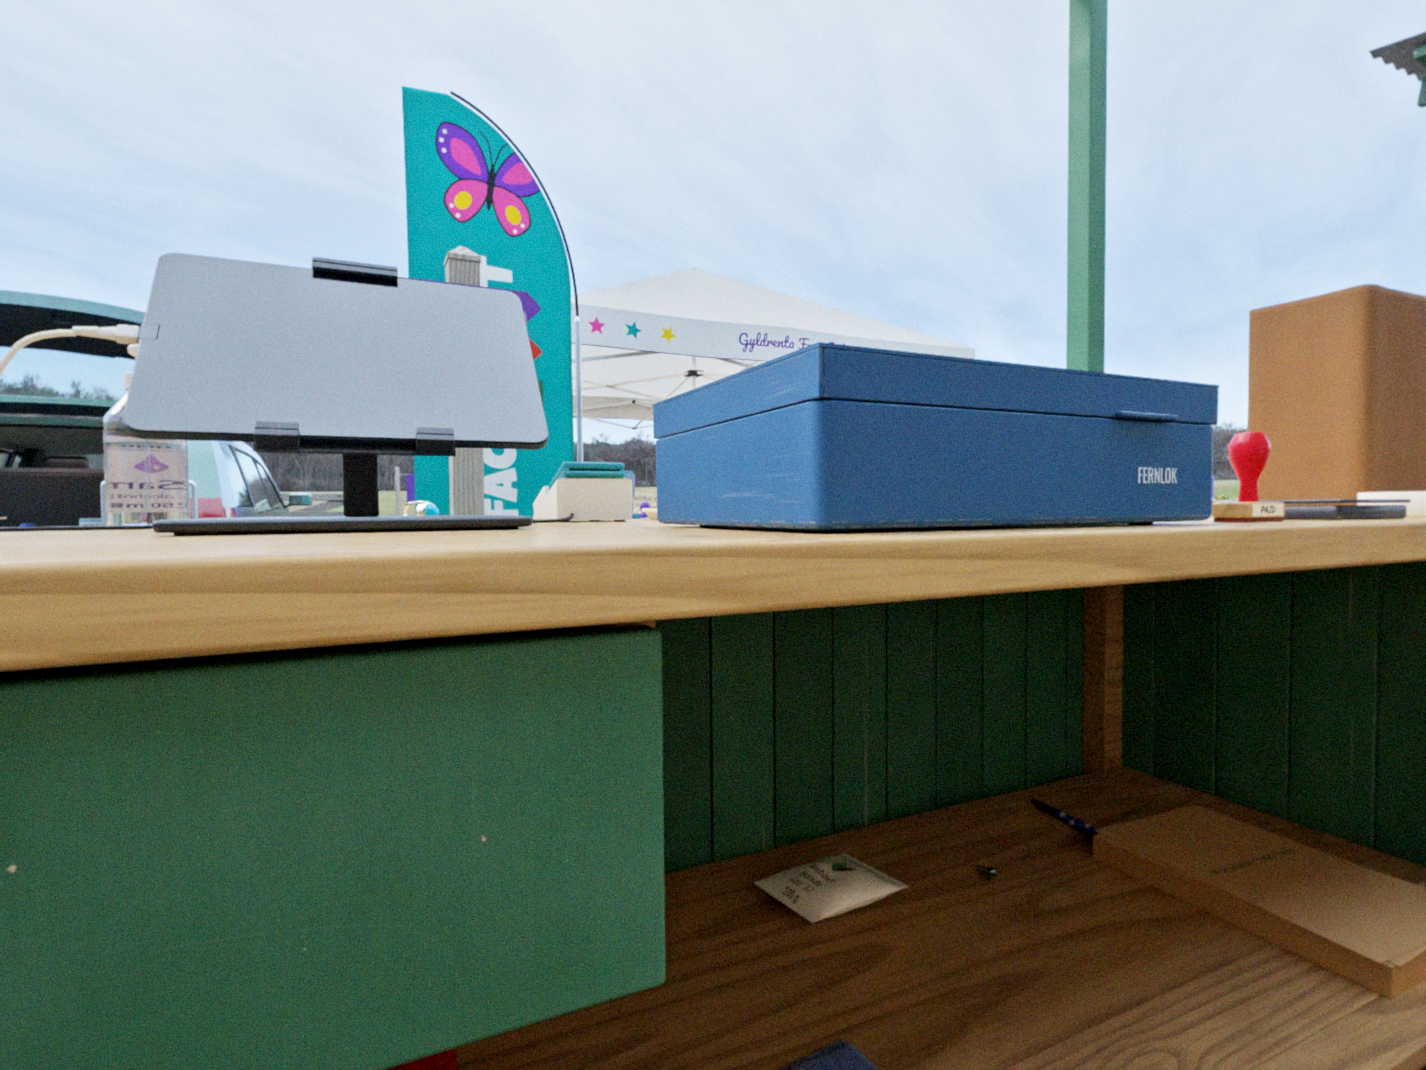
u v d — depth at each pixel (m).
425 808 0.251
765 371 0.373
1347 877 0.815
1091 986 0.684
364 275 0.559
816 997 0.672
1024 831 1.012
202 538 0.357
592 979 0.278
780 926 0.787
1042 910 0.814
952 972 0.707
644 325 4.187
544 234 2.559
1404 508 0.564
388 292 0.561
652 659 0.285
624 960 0.283
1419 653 0.906
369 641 0.233
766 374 0.372
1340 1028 0.627
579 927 0.275
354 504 0.526
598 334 4.072
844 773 1.071
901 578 0.321
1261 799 1.071
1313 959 0.717
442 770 0.253
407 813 0.248
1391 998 0.663
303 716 0.234
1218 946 0.745
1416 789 0.912
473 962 0.259
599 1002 0.280
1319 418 0.794
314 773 0.236
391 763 0.246
